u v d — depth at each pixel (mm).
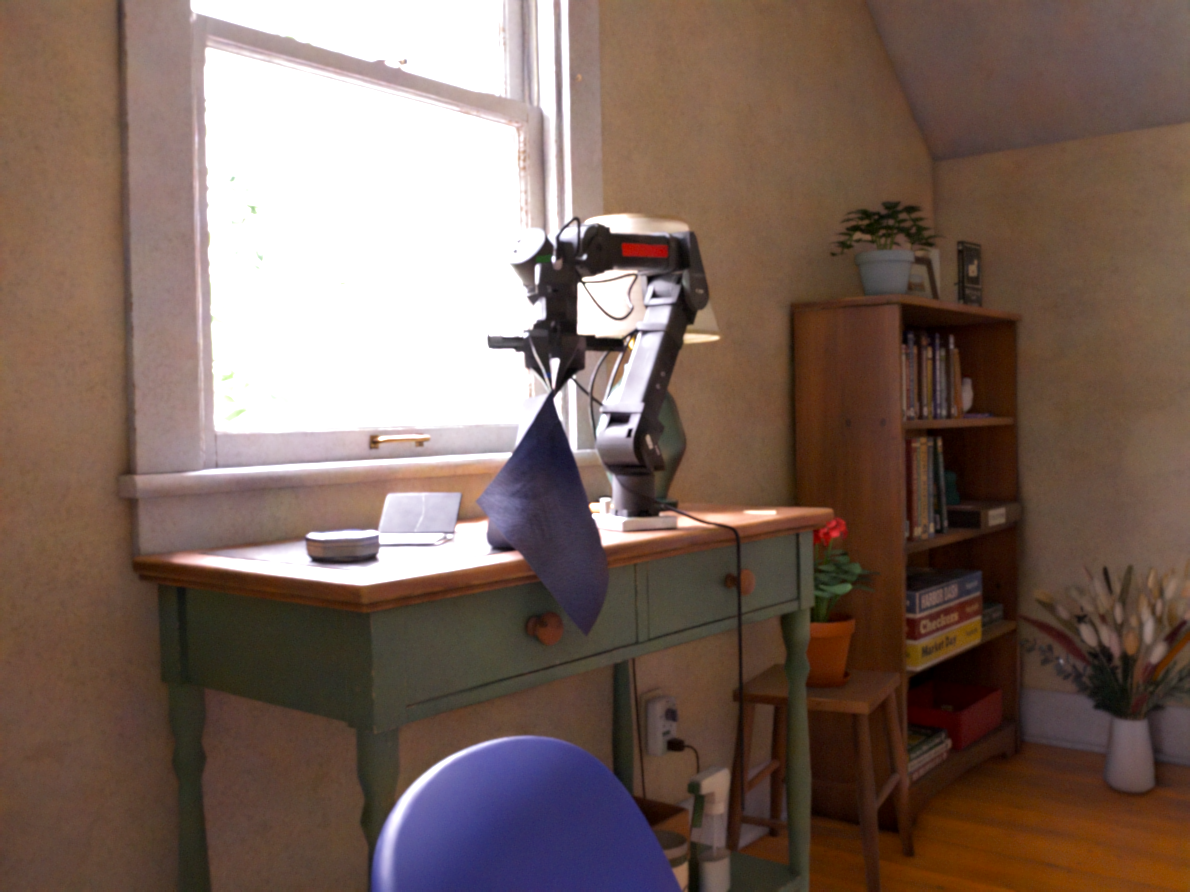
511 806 457
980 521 2905
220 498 1539
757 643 2647
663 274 1771
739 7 2590
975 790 2880
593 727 2182
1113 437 3141
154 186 1463
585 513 1343
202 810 1450
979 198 3353
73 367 1399
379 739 1195
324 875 1692
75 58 1398
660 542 1532
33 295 1360
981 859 2434
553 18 2097
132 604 1459
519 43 2140
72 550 1397
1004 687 3192
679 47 2406
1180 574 3044
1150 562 3091
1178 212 3016
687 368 2426
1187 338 3014
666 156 2368
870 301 2584
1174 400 3039
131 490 1423
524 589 1369
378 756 1195
